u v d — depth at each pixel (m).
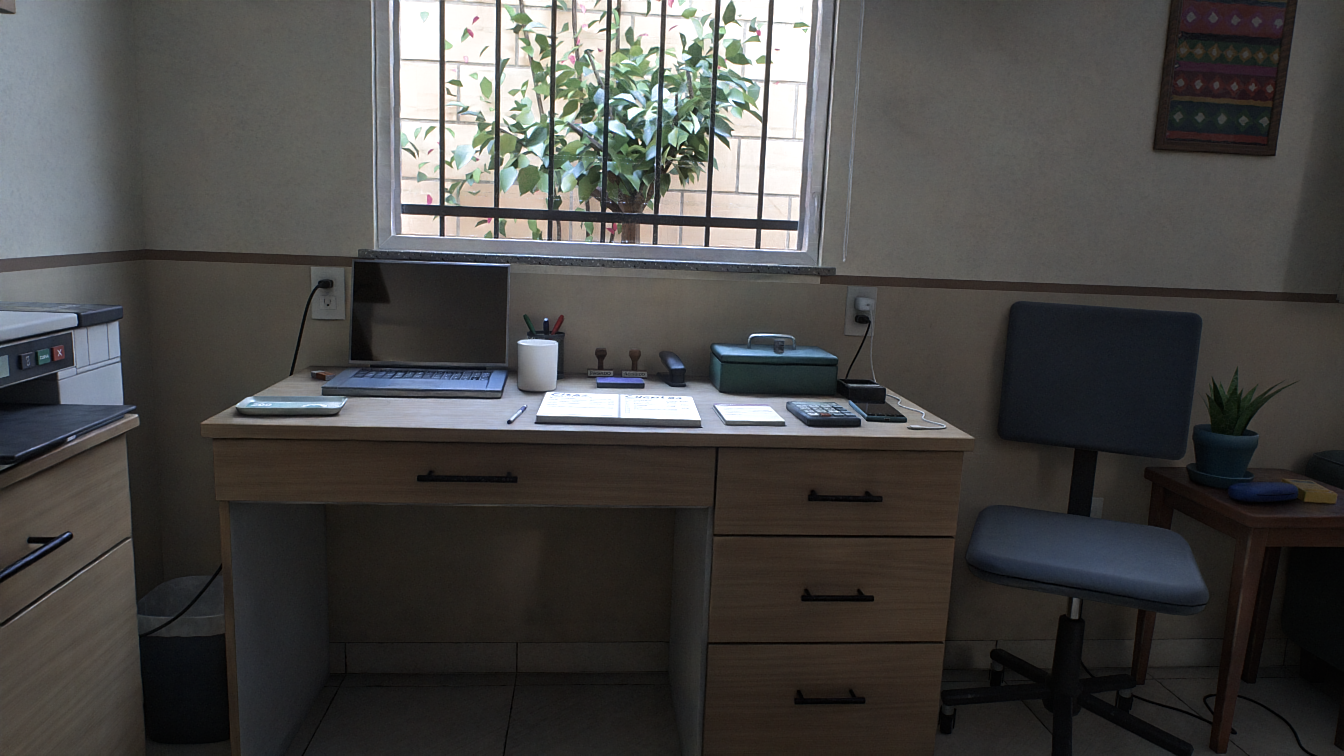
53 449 1.036
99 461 1.154
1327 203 2.189
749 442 1.538
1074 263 2.155
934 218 2.104
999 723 2.061
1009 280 2.147
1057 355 2.084
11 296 1.499
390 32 1.958
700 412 1.691
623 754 1.880
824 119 2.066
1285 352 2.246
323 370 1.961
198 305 1.981
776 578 1.600
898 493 1.594
